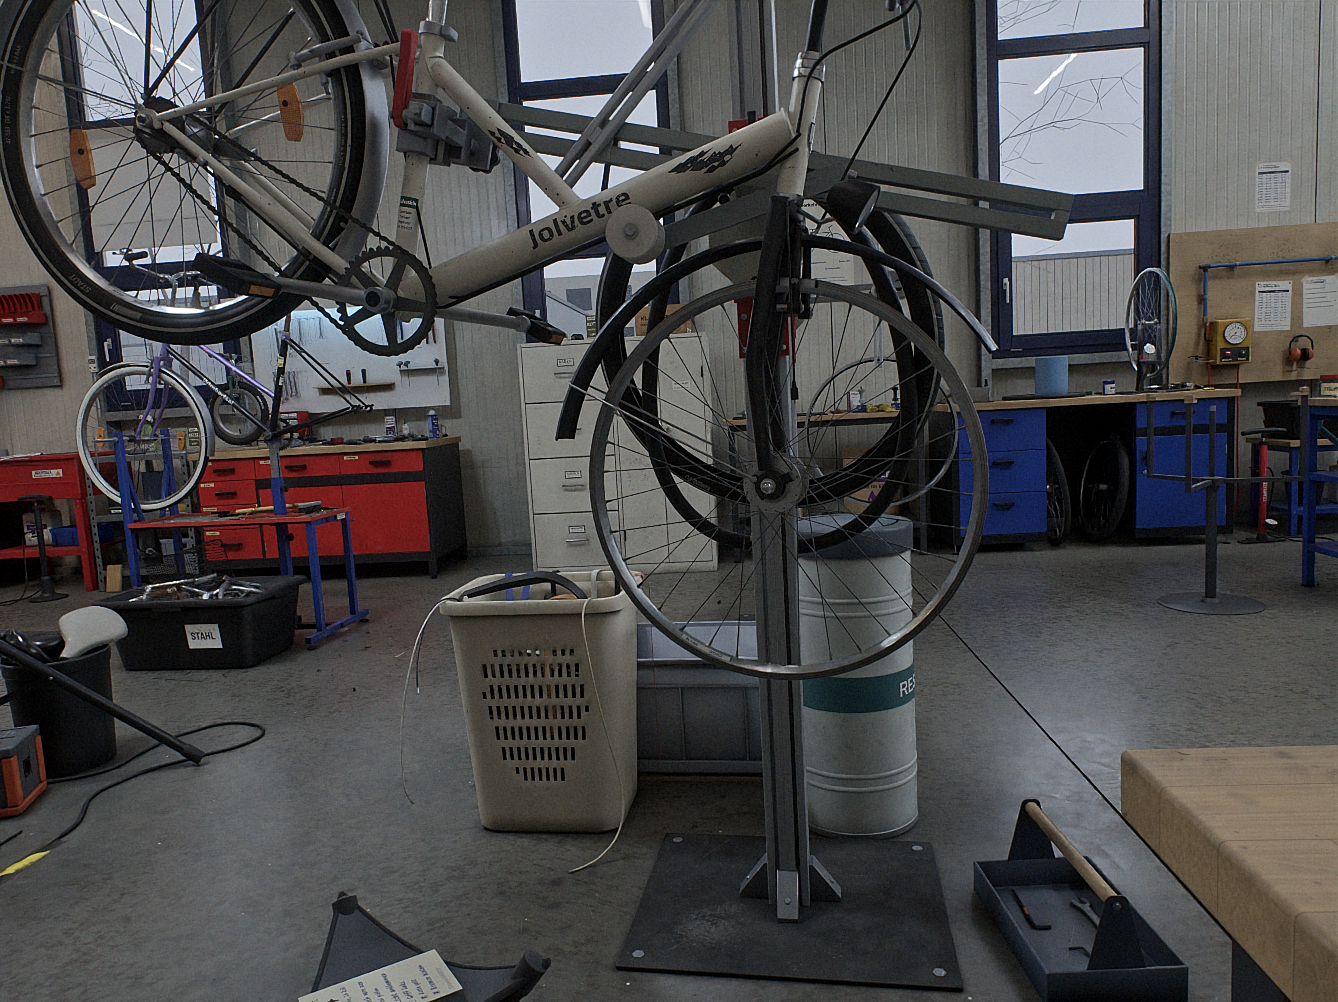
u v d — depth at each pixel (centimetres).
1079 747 248.5
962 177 128.6
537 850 208.6
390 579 559.5
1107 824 205.3
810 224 590.2
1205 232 555.9
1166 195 557.8
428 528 549.6
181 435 423.9
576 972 163.1
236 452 551.2
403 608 474.5
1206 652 324.5
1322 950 24.8
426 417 625.9
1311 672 297.4
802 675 129.8
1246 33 556.3
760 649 173.5
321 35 132.4
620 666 211.1
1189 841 32.2
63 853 220.7
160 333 143.1
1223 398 508.2
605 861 201.8
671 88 573.9
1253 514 565.2
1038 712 276.1
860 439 603.9
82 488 573.0
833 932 168.9
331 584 554.2
